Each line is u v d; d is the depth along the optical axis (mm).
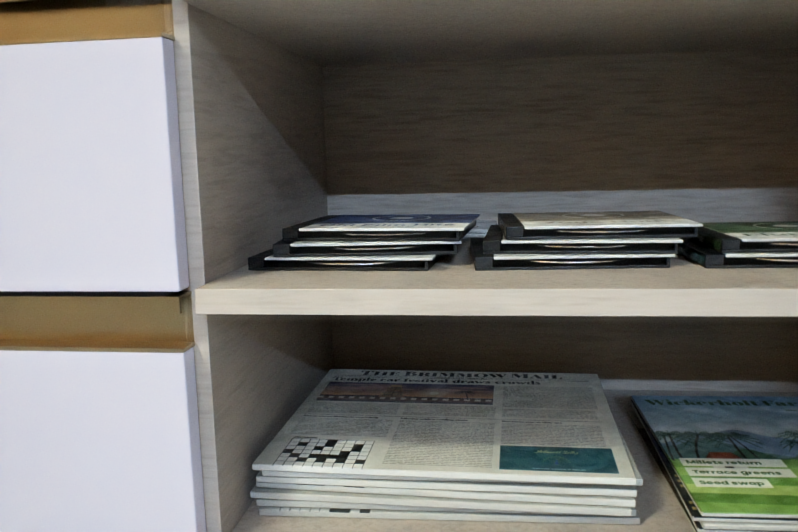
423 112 882
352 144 899
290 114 754
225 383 574
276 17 566
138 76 497
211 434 552
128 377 532
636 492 572
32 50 504
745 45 790
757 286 473
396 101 884
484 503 583
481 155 881
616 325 891
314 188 851
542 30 660
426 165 891
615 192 867
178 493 541
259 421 654
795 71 822
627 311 479
